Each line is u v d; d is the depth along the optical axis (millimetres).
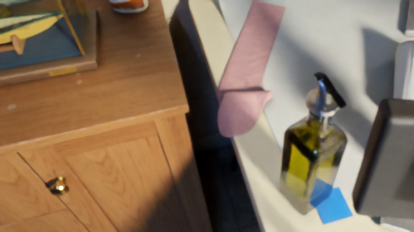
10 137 605
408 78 644
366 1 896
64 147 650
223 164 1485
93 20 773
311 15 869
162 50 733
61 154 662
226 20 865
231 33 837
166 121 671
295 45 800
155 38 759
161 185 844
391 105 209
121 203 856
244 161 614
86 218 848
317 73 385
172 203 921
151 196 869
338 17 859
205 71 1210
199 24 867
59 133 607
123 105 641
